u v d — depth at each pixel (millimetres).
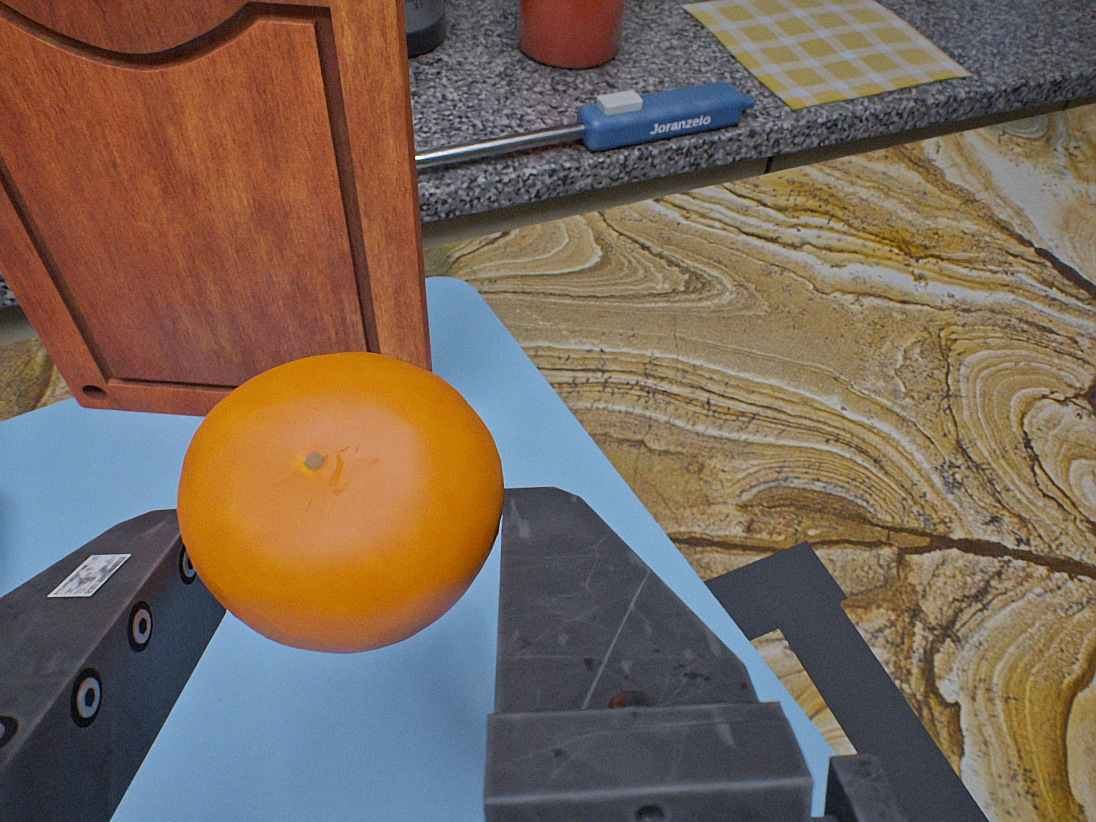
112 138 250
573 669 112
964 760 278
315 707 276
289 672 283
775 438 366
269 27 221
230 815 253
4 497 322
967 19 694
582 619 122
